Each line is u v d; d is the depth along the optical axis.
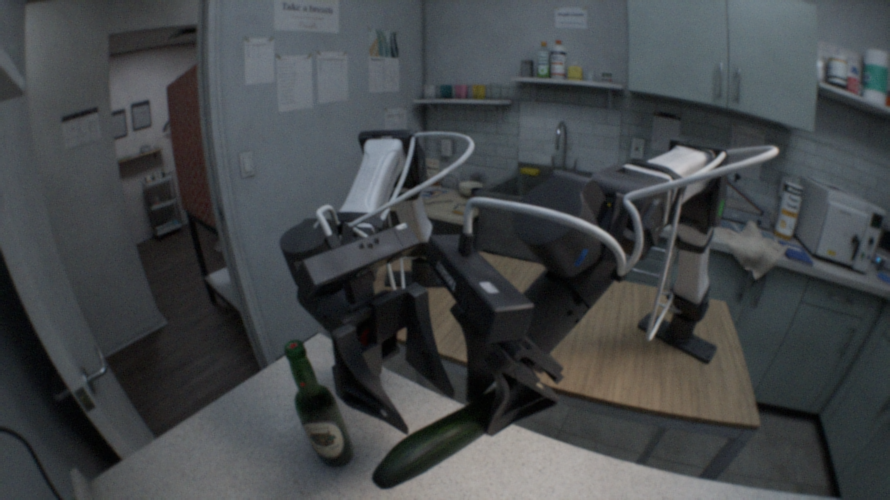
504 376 0.281
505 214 1.730
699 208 0.420
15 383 0.296
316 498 0.380
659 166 0.318
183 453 0.399
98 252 1.585
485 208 1.779
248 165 1.423
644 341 0.664
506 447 0.472
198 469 0.380
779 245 1.055
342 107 1.822
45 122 1.059
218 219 1.396
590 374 0.595
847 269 0.851
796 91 0.910
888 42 0.551
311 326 1.970
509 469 0.434
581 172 1.994
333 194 1.925
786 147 1.221
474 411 0.322
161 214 3.899
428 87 2.208
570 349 0.666
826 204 0.886
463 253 0.275
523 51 1.919
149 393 1.468
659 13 1.181
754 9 0.886
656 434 0.975
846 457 0.614
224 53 1.161
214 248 3.387
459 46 2.123
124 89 2.938
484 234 1.835
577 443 1.367
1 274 0.392
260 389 0.567
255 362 1.865
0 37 0.201
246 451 0.435
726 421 0.425
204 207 1.711
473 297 0.232
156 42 2.930
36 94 0.946
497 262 1.030
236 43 1.191
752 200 1.321
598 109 1.810
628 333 0.696
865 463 0.486
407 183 0.652
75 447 0.440
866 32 0.628
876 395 0.576
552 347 0.295
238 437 0.457
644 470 0.393
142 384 1.517
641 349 0.642
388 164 0.540
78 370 0.392
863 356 0.748
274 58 1.380
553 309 0.287
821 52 0.844
